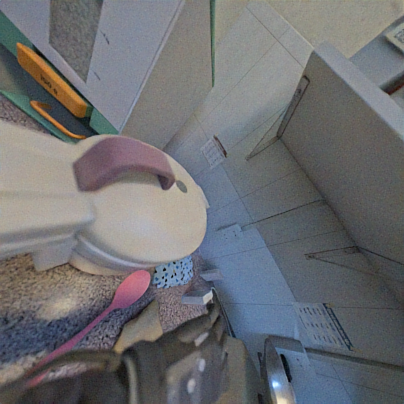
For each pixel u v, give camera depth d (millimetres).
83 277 201
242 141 421
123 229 97
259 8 368
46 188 69
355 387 301
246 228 419
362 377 293
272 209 381
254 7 376
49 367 55
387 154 146
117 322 210
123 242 96
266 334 414
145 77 182
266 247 398
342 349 310
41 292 162
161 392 69
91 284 205
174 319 299
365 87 139
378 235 216
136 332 218
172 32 153
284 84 345
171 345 96
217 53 453
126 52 167
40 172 71
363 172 183
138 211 105
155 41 157
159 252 119
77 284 192
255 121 394
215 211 500
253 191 410
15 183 61
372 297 277
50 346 149
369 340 283
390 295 263
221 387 107
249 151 410
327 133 205
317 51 160
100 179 80
